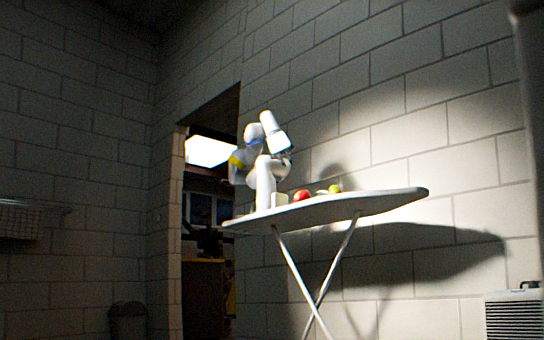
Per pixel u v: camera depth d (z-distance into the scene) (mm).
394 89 1903
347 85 2068
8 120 2514
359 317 1935
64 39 2823
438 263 1727
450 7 1766
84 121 2910
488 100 1646
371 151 1953
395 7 1937
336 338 2006
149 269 3252
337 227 2039
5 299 2423
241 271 2464
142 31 3350
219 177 7931
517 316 1192
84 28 2943
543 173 374
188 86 3072
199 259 3592
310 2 2297
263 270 2340
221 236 4399
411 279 1793
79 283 2805
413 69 1853
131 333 2859
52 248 2669
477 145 1663
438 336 1709
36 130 2637
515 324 1192
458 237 1685
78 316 2776
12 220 2420
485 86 1656
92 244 2912
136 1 3077
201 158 7086
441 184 1740
